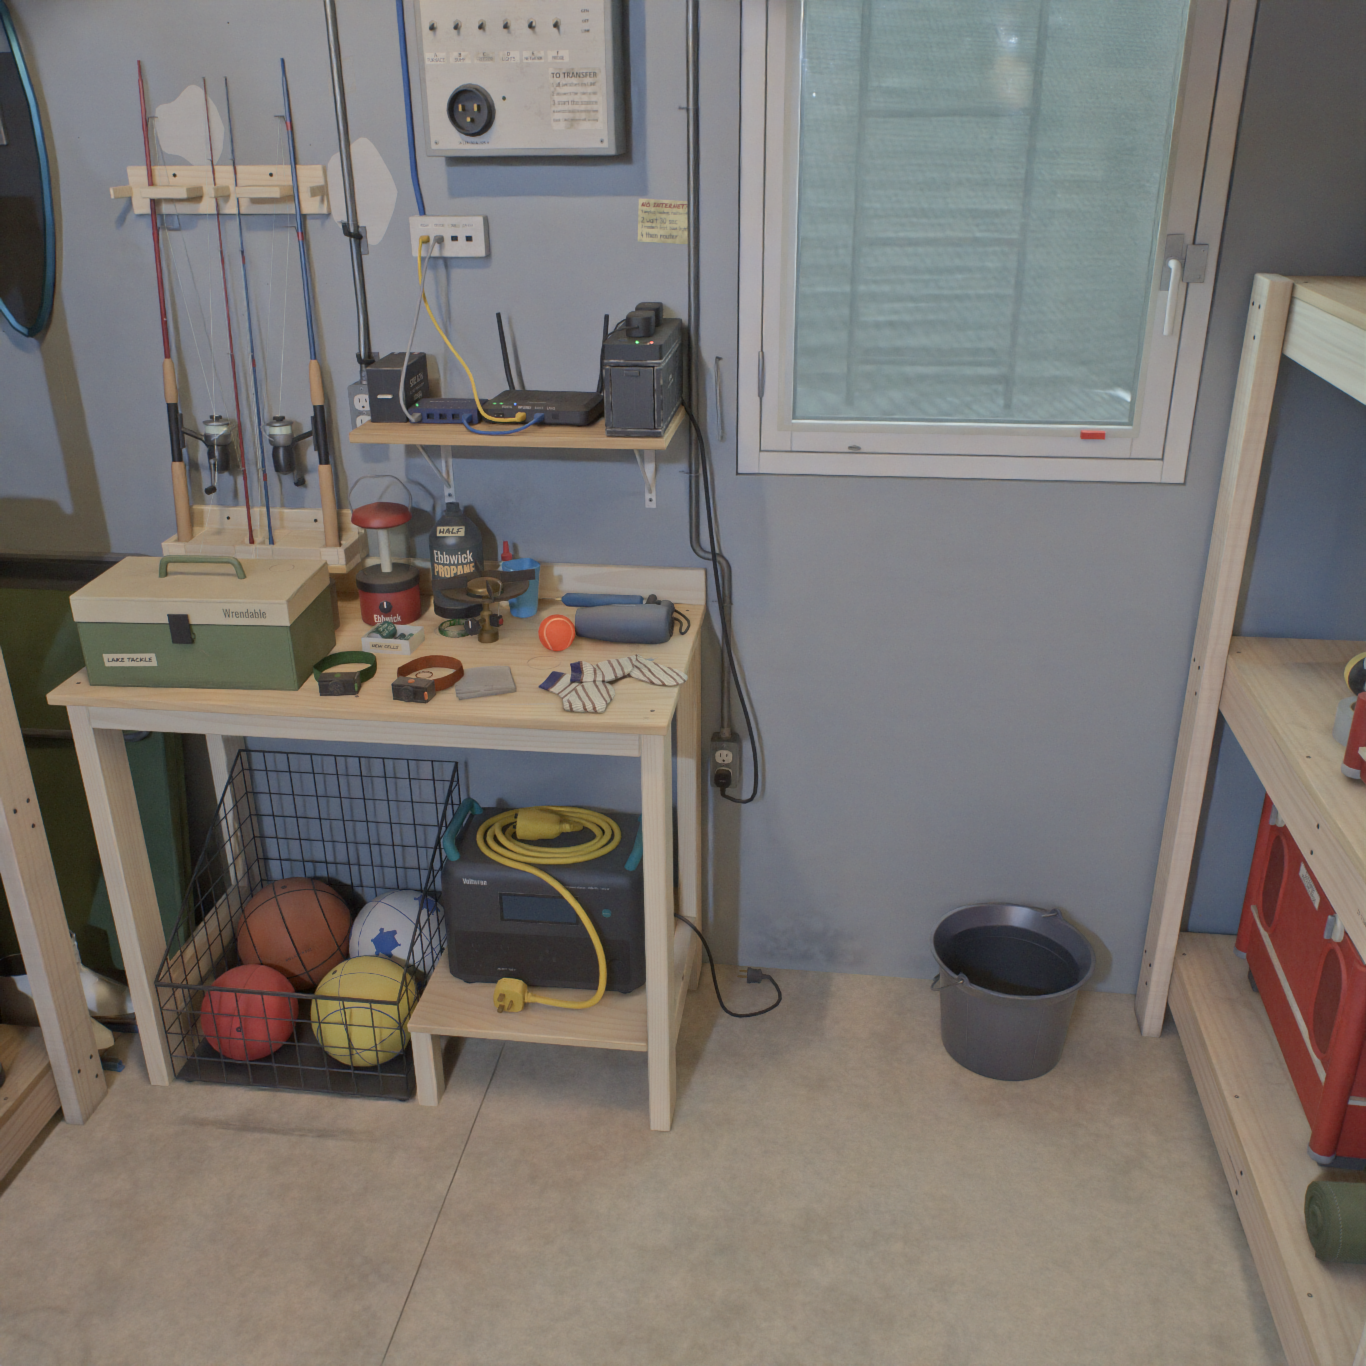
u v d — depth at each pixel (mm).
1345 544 2309
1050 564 2397
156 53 2246
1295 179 2086
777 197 2215
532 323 2347
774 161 2192
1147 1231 2177
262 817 2871
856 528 2419
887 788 2631
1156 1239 2162
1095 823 2599
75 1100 2408
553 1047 2619
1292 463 2265
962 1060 2544
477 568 2362
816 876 2738
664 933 2219
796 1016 2697
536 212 2267
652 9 2113
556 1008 2417
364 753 2767
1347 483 2266
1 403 2553
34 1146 2387
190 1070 2543
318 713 2100
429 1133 2405
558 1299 2068
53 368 2508
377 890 2909
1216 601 2242
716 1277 2103
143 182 2322
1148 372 2248
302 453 2509
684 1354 1975
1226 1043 2305
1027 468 2343
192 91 2264
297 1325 2031
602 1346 1990
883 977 2813
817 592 2481
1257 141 2071
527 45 2062
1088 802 2582
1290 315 2034
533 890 2366
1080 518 2355
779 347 2315
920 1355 1968
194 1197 2271
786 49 2119
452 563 2398
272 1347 1995
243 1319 2042
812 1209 2229
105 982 2639
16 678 2686
